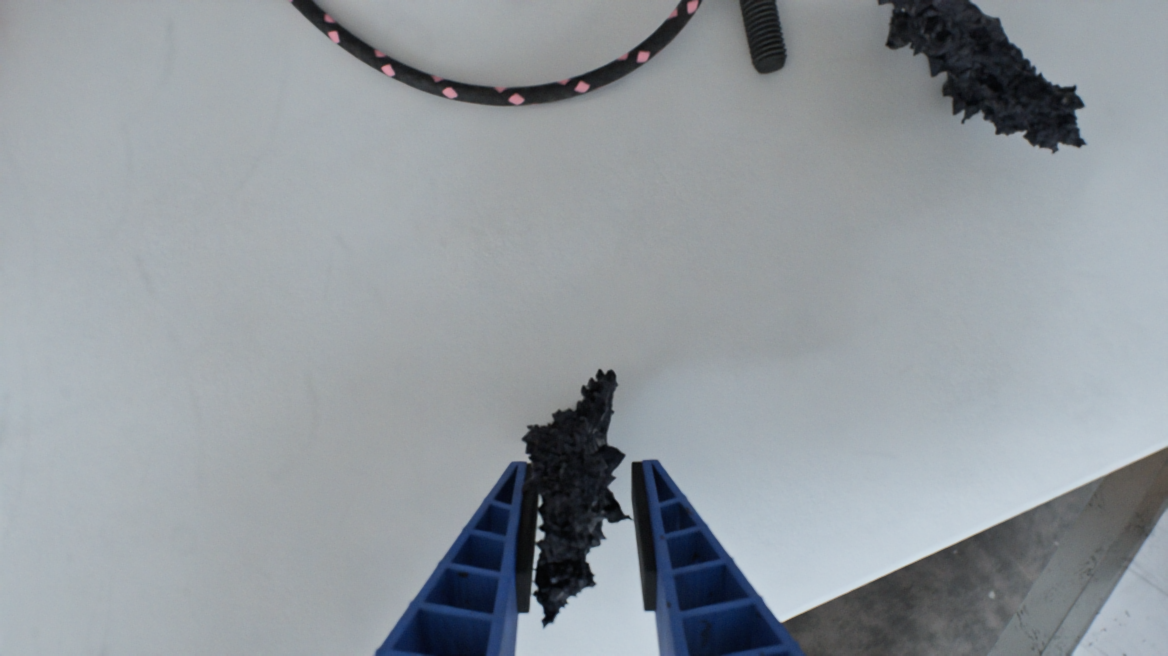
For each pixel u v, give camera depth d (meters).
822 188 0.179
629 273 0.177
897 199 0.179
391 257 0.178
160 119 0.182
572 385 0.173
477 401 0.173
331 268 0.177
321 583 0.168
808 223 0.178
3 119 0.183
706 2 0.185
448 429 0.172
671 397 0.173
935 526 0.169
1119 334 0.174
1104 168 0.179
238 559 0.169
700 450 0.171
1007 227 0.178
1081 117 0.181
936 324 0.175
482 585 0.114
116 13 0.186
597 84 0.177
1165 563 0.327
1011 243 0.177
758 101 0.182
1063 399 0.172
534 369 0.174
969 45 0.155
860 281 0.176
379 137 0.181
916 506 0.170
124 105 0.183
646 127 0.181
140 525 0.170
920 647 0.892
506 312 0.176
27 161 0.181
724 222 0.178
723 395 0.173
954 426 0.172
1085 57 0.183
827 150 0.180
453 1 0.186
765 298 0.176
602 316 0.176
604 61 0.184
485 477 0.171
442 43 0.184
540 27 0.185
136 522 0.170
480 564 0.126
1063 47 0.183
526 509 0.134
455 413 0.173
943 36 0.154
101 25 0.186
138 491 0.171
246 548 0.169
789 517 0.169
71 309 0.176
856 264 0.177
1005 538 0.908
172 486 0.171
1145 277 0.176
